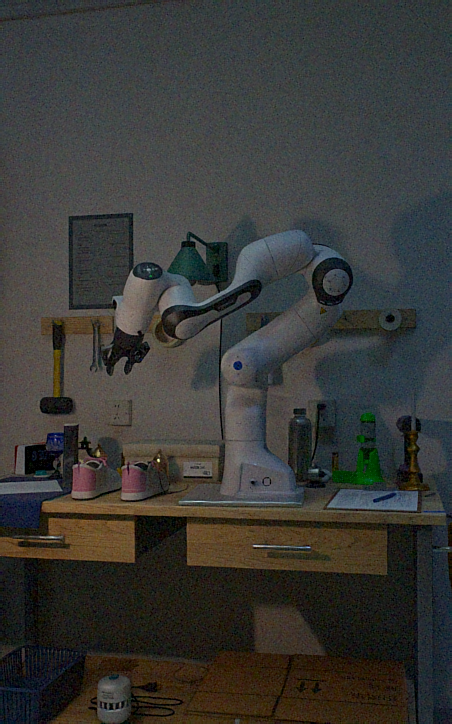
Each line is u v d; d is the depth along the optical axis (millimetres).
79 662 2218
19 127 2677
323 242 2446
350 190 2430
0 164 2691
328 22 2450
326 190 2446
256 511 1803
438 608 2358
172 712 2104
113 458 2590
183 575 2533
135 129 2586
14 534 1934
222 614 2503
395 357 2394
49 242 2648
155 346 2562
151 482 1988
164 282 1817
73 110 2635
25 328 2664
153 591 2555
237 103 2511
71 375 2625
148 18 2580
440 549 1802
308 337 1928
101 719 1969
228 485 1940
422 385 2376
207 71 2534
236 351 1876
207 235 2528
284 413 2467
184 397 2539
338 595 2424
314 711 1933
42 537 1914
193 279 2091
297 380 2459
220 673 2193
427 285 2376
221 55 2525
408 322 2369
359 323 2401
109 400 2559
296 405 2459
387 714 1913
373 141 2416
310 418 2415
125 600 2575
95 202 2614
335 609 2426
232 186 2512
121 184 2594
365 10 2426
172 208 2555
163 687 2275
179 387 2543
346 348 2427
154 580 2554
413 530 2295
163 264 2559
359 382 2417
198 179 2537
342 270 1819
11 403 2672
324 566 1807
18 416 2666
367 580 2405
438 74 2376
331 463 2433
